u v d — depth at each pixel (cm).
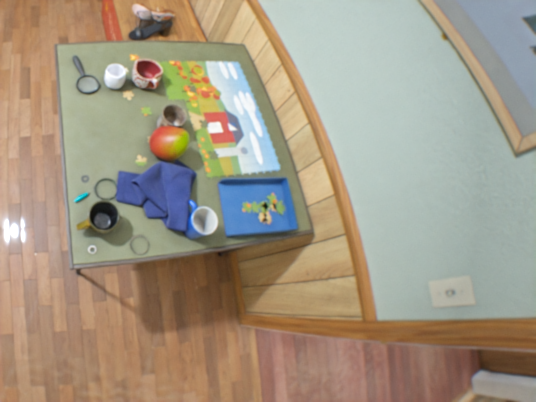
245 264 139.0
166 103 104.1
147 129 100.0
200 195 91.6
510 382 79.5
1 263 153.8
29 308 145.6
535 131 21.3
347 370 125.8
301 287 96.1
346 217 74.0
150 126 100.5
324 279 84.2
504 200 28.1
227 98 105.4
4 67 201.6
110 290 149.3
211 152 97.1
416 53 45.2
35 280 150.9
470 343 31.2
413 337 46.1
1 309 145.0
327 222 83.7
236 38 128.5
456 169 38.8
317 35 78.3
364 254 67.0
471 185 35.3
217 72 110.1
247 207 89.6
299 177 97.7
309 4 78.2
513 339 22.7
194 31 150.0
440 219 43.1
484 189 32.3
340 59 70.8
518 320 22.5
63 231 160.5
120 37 158.5
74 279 151.3
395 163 56.2
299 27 85.8
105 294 148.5
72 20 219.6
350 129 71.4
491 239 30.4
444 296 39.9
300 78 90.3
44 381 132.1
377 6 52.9
